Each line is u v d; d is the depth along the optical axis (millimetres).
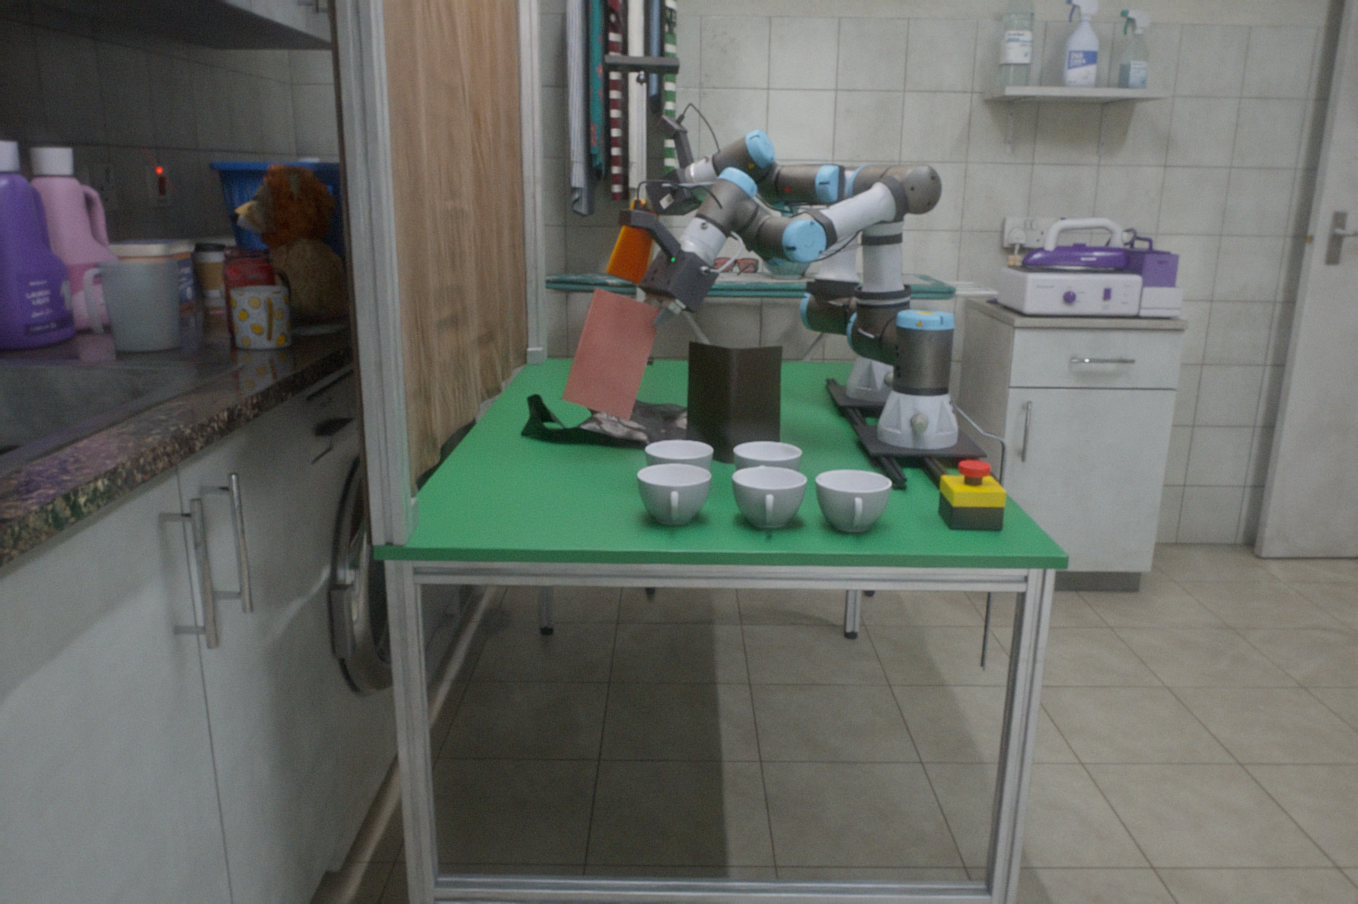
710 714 2262
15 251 1421
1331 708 2310
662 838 1835
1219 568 3148
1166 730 2213
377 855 1778
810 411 1971
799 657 2535
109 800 963
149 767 1038
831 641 2625
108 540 959
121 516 982
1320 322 3024
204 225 2443
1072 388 2754
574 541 1259
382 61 1114
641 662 2499
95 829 940
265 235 1777
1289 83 2981
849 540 1274
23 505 789
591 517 1348
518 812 1905
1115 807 1939
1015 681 1291
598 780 2009
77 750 910
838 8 2926
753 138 1752
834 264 1995
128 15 1936
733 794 1969
